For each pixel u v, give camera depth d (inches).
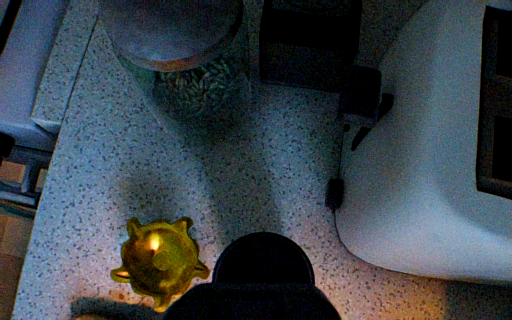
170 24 9.39
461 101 8.36
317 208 15.45
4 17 14.98
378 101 9.35
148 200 14.78
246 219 15.12
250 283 5.22
